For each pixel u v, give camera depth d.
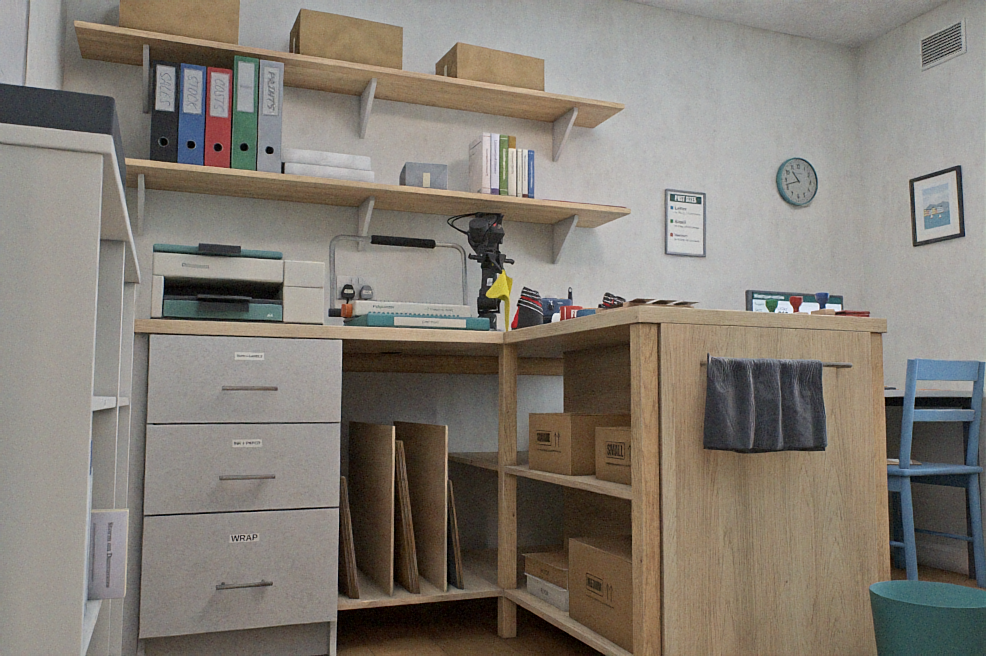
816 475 1.930
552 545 3.213
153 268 2.243
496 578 2.617
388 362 3.061
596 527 2.640
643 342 1.796
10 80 1.802
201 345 2.187
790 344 1.930
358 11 3.140
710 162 3.681
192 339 2.180
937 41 3.608
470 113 3.277
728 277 3.671
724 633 1.807
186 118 2.603
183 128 2.598
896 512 3.507
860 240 3.966
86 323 0.943
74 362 0.936
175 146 2.587
